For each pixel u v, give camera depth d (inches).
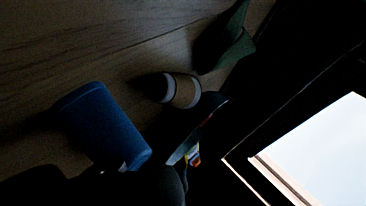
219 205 64.60
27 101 6.85
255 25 19.86
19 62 5.75
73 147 11.15
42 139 8.79
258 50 29.88
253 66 31.72
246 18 16.61
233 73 28.92
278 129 37.92
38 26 5.43
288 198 44.04
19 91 6.38
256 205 49.85
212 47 14.97
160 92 10.82
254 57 30.87
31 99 6.90
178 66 13.53
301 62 26.50
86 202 2.07
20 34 5.29
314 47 24.64
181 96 11.65
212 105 17.44
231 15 12.95
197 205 78.41
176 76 11.51
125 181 2.00
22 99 6.66
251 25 18.92
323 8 22.40
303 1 23.25
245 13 14.65
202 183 65.71
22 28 5.22
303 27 24.43
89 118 7.67
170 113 20.08
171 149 16.89
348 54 26.02
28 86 6.49
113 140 7.43
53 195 2.07
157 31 9.24
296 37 25.49
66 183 2.16
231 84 34.72
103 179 2.08
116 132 7.59
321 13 22.68
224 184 55.95
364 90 26.04
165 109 18.02
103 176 2.13
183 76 12.33
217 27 13.15
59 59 6.58
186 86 11.94
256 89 33.39
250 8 15.67
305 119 33.18
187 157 28.88
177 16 9.55
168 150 17.14
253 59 31.15
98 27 6.80
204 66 16.56
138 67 10.16
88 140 7.42
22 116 7.15
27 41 5.50
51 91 7.28
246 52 15.51
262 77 31.56
